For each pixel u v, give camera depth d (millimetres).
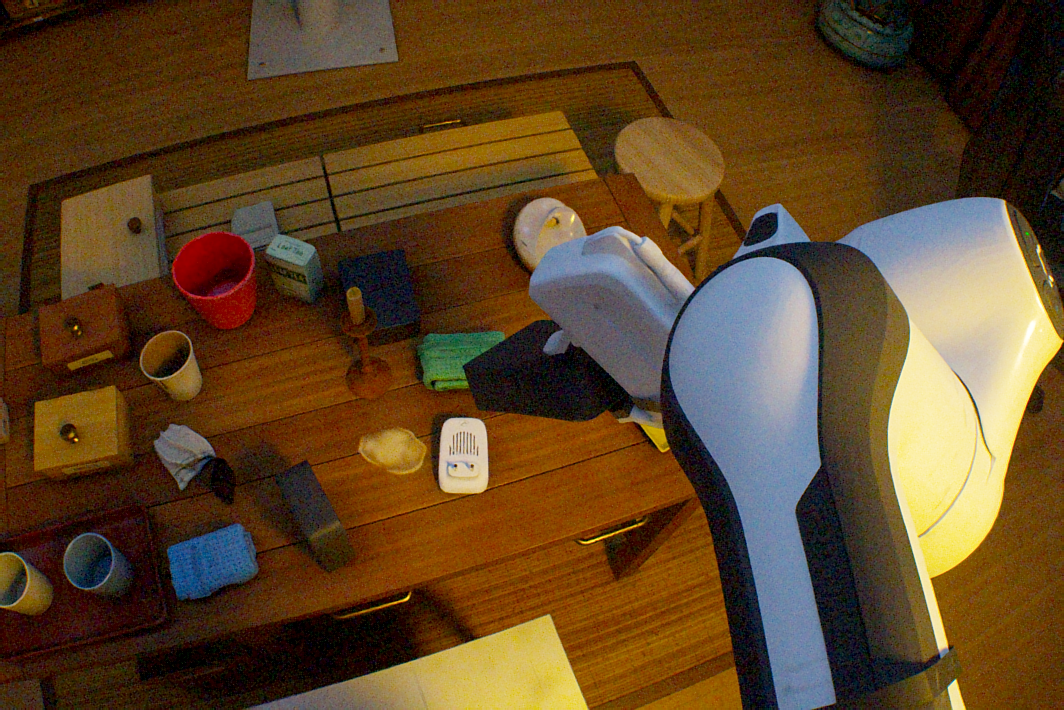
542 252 1051
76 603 717
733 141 2300
